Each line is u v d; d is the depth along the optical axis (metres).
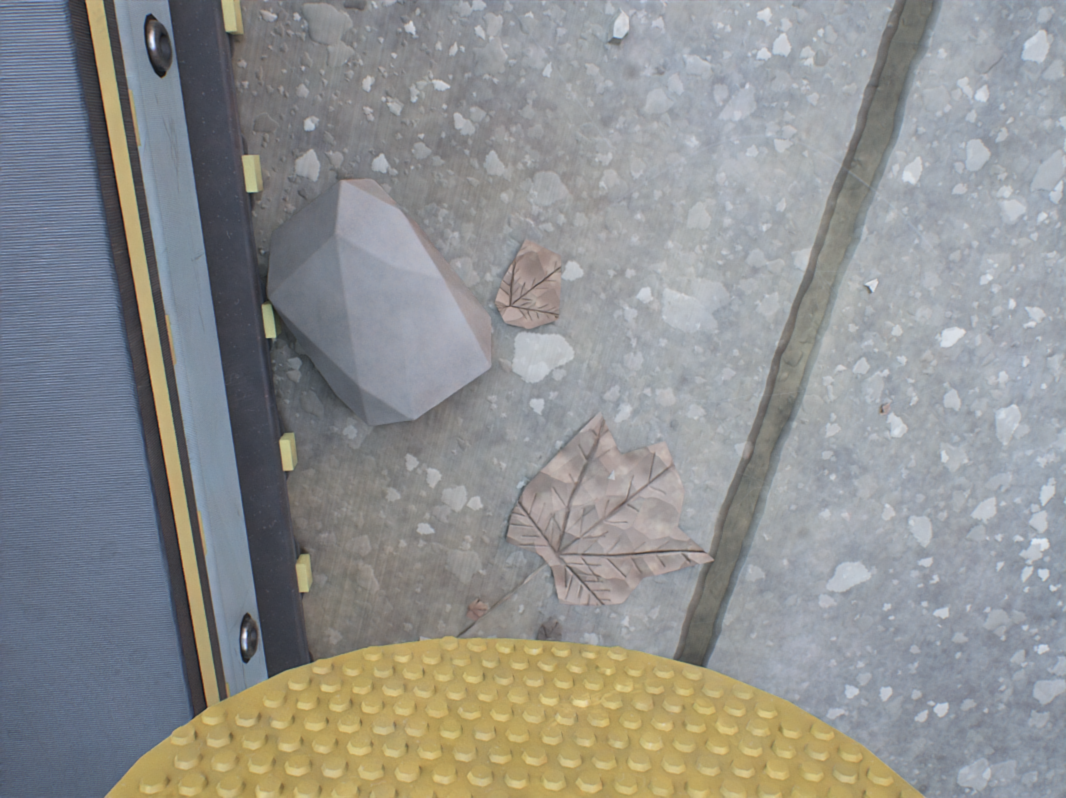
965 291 0.280
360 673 0.118
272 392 0.260
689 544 0.295
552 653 0.127
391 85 0.252
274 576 0.275
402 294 0.239
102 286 0.129
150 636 0.145
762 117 0.261
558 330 0.275
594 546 0.295
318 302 0.243
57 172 0.124
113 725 0.150
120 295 0.127
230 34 0.237
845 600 0.309
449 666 0.122
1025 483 0.301
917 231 0.274
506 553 0.296
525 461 0.287
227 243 0.245
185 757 0.098
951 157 0.268
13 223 0.125
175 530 0.144
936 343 0.284
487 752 0.103
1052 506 0.304
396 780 0.097
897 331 0.282
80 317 0.130
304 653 0.285
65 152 0.123
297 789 0.094
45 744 0.150
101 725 0.149
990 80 0.262
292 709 0.109
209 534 0.214
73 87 0.121
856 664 0.317
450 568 0.296
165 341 0.144
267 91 0.250
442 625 0.302
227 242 0.245
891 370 0.286
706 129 0.261
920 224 0.273
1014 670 0.322
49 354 0.131
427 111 0.254
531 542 0.292
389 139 0.256
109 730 0.150
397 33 0.248
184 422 0.204
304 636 0.284
